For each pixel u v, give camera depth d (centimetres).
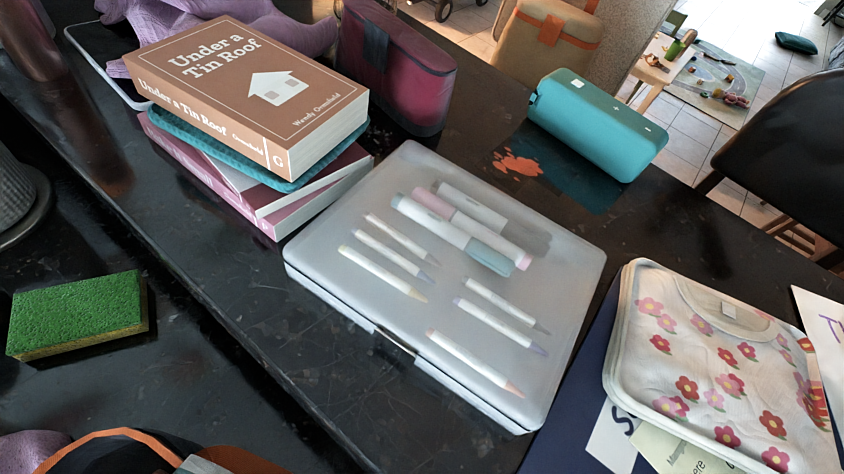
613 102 48.6
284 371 29.0
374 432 27.9
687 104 297.4
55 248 46.5
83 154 36.5
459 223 38.4
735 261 45.8
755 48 397.1
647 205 48.6
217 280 32.0
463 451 28.3
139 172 36.6
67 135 37.4
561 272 39.7
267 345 29.8
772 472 29.6
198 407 40.0
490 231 38.2
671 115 282.6
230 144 33.3
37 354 38.8
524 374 32.6
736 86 332.7
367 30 43.4
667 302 36.6
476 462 28.0
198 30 36.4
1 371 38.5
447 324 33.8
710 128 283.0
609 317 37.2
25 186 46.7
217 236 34.3
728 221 50.0
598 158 49.9
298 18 57.6
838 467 30.9
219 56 34.8
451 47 61.5
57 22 46.5
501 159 48.1
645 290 37.5
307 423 41.2
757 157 87.0
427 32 62.8
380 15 45.5
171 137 36.7
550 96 49.9
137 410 38.9
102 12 48.4
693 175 244.1
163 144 37.9
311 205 36.1
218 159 34.2
